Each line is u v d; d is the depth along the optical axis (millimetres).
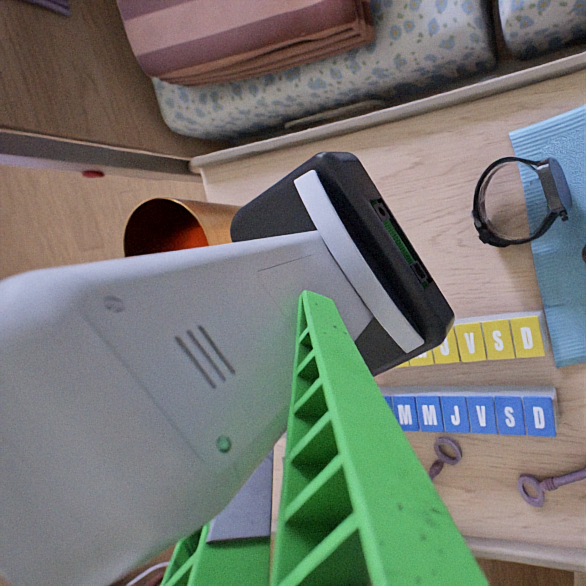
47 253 1659
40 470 67
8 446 67
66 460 67
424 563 64
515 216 325
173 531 72
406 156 347
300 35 535
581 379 325
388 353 224
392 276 210
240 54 566
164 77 615
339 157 205
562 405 333
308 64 611
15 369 65
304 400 101
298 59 582
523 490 348
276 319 120
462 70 634
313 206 193
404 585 59
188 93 683
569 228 310
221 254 114
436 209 345
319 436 91
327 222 191
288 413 103
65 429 66
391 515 69
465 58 591
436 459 376
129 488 68
